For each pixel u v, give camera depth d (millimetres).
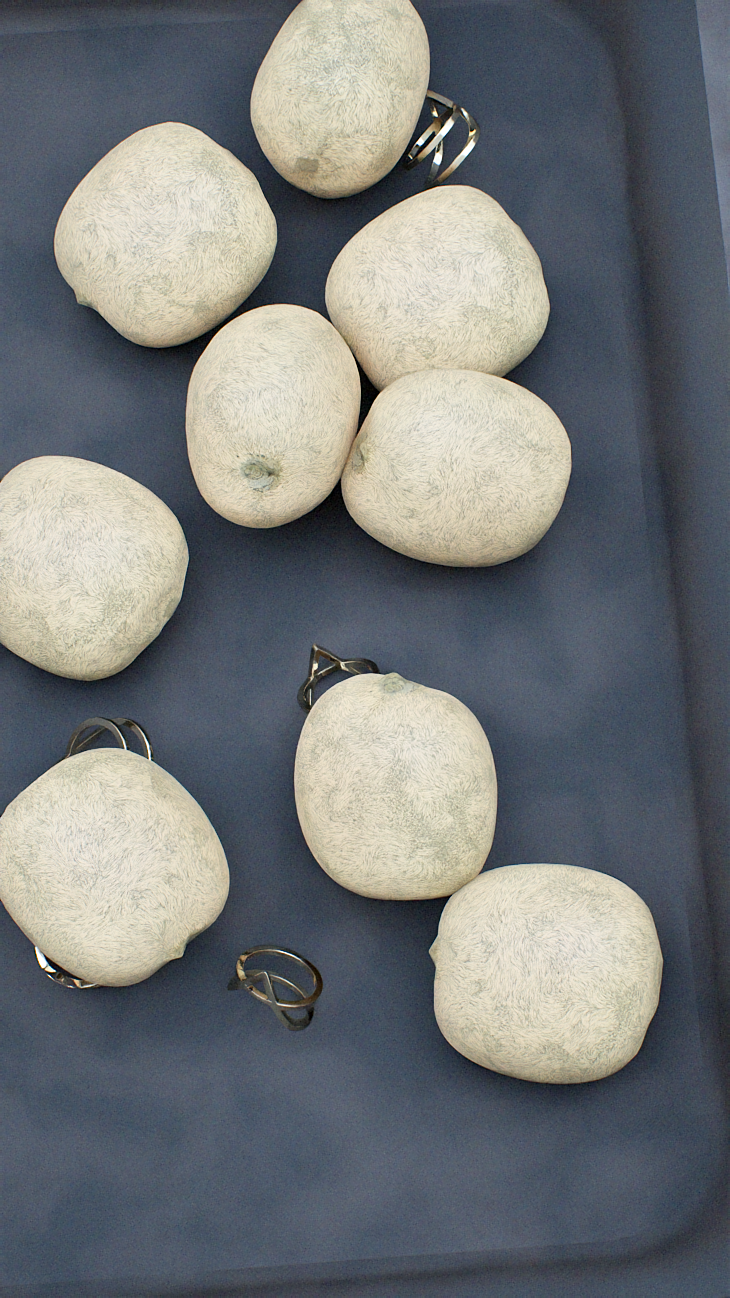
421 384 592
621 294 648
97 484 596
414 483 588
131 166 614
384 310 610
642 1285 553
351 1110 596
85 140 657
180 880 567
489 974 568
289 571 629
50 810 565
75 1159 592
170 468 635
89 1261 586
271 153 629
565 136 659
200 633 624
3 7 661
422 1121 595
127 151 618
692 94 608
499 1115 596
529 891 572
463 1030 574
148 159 614
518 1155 593
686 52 612
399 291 608
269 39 665
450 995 575
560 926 566
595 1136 595
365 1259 587
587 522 633
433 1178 592
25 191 653
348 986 603
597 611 627
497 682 622
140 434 637
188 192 610
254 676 622
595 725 620
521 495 593
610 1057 571
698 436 607
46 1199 590
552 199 654
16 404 639
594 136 659
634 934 569
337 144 617
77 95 660
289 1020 586
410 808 566
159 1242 588
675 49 619
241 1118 595
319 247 650
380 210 653
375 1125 595
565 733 619
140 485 603
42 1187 591
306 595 627
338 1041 600
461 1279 575
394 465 589
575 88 662
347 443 602
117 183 614
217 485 596
